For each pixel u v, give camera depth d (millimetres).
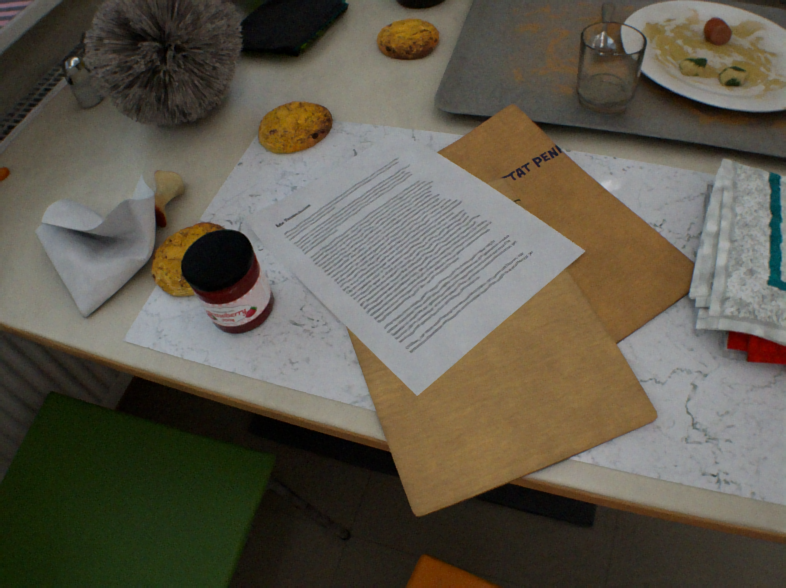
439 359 509
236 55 717
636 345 499
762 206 511
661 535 1069
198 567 698
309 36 825
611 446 450
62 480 787
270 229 628
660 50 729
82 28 1046
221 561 701
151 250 606
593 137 660
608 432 452
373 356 520
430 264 567
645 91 692
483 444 461
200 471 775
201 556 706
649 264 542
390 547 1127
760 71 686
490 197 610
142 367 549
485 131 665
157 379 550
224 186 684
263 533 1171
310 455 1261
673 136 622
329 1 883
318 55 831
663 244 553
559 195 606
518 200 603
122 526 739
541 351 498
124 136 778
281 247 614
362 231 605
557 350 497
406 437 473
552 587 1044
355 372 518
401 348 521
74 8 1012
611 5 819
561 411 466
